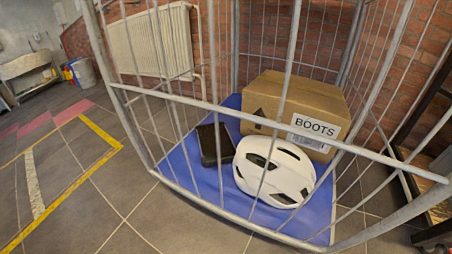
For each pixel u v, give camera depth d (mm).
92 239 430
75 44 2045
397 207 483
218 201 438
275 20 715
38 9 1685
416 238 287
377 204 522
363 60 600
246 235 503
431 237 237
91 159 775
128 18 1018
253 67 955
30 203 474
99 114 1210
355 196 578
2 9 1135
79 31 1716
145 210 568
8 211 403
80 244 402
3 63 1339
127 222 516
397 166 102
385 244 378
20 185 541
